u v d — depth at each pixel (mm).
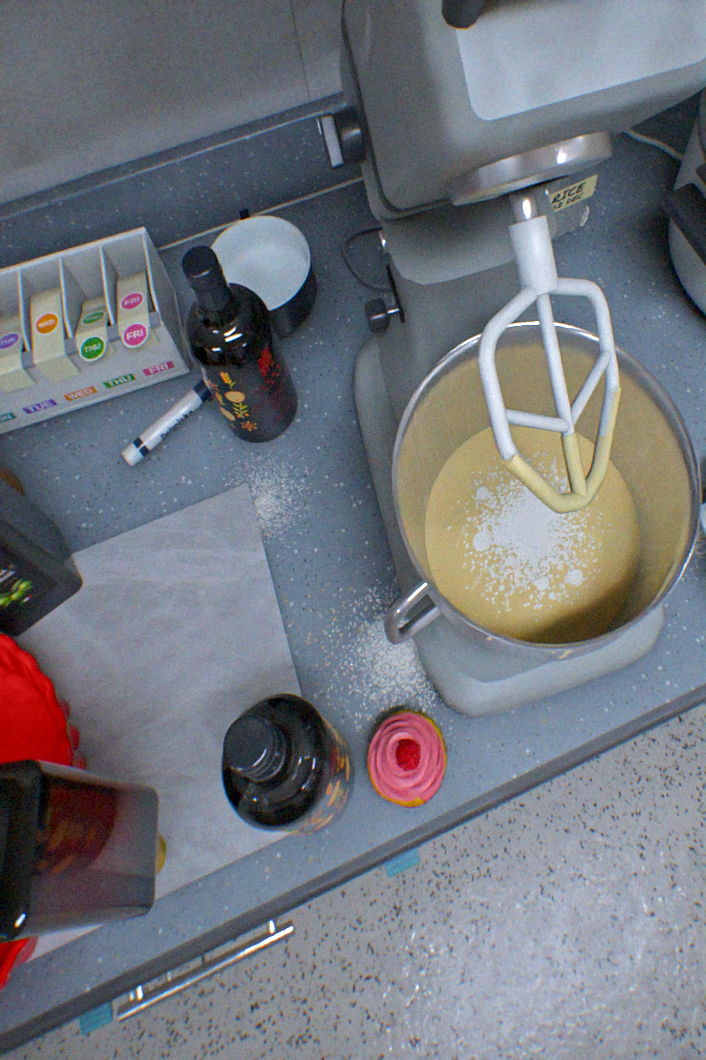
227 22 702
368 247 841
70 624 669
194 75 729
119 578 685
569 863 1393
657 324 791
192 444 744
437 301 559
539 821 1423
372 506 713
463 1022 1297
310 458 735
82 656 657
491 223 549
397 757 556
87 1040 1297
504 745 624
